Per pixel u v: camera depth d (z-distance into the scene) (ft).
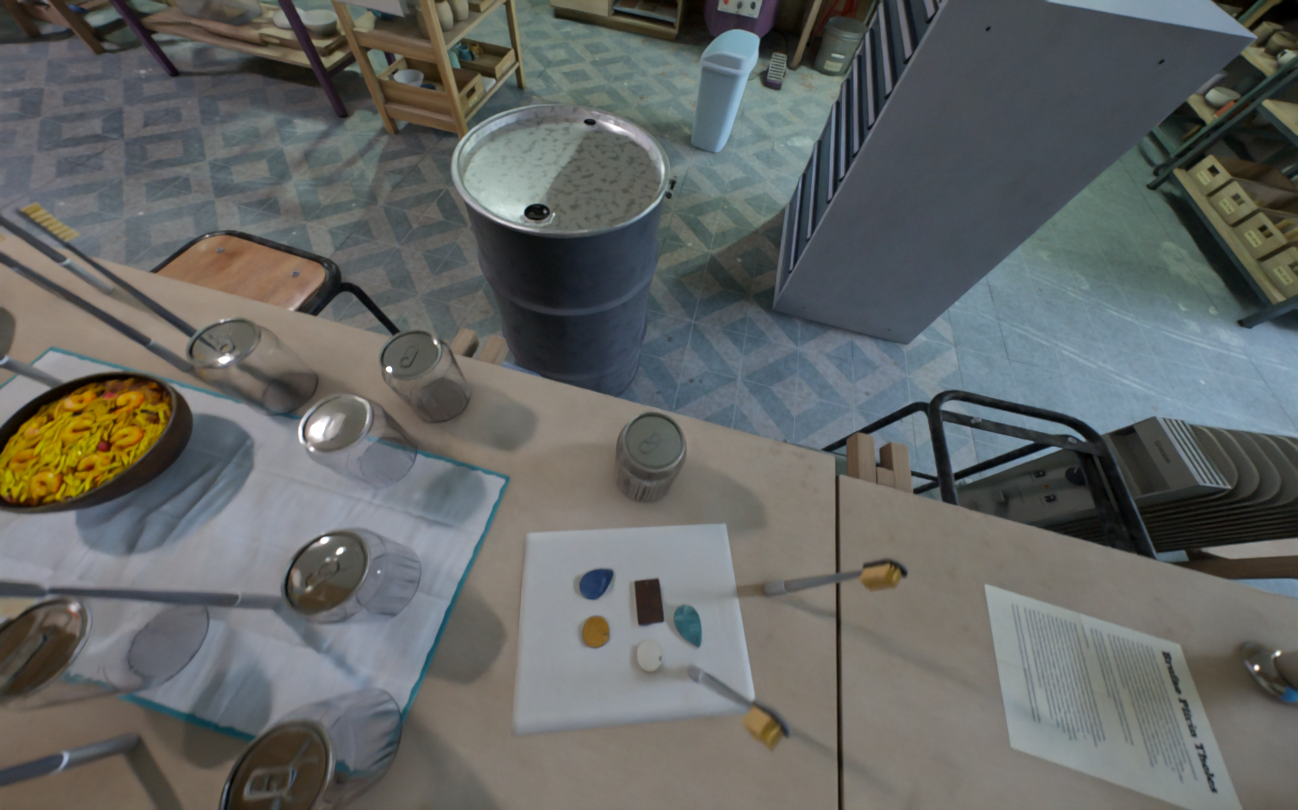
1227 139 8.225
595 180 2.874
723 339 5.251
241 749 0.972
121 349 1.465
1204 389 5.490
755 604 1.219
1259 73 7.610
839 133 4.814
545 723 1.040
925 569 1.312
